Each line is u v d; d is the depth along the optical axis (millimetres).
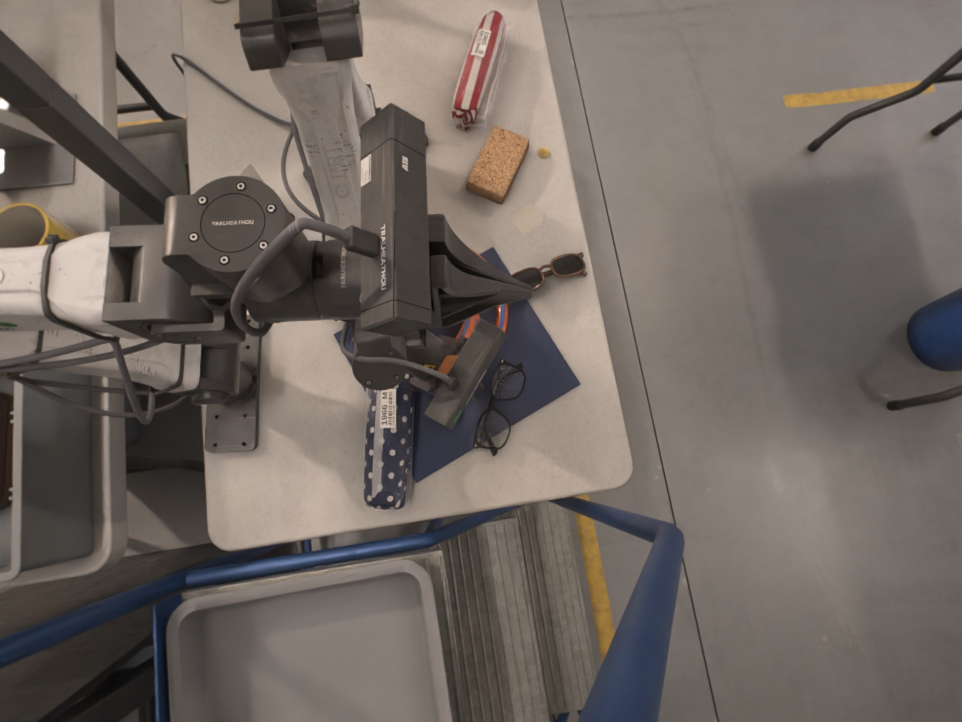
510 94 868
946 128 1687
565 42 1756
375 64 872
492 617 934
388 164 279
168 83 1683
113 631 827
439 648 644
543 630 1164
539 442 757
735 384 1542
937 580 1449
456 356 586
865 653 1406
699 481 1483
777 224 1647
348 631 687
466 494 740
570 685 1142
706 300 1591
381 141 286
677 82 1738
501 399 741
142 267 344
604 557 1436
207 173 825
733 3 1807
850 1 1822
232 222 283
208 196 286
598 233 1624
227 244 281
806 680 1389
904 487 1497
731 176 1676
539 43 889
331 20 403
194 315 346
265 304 352
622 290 1589
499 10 900
